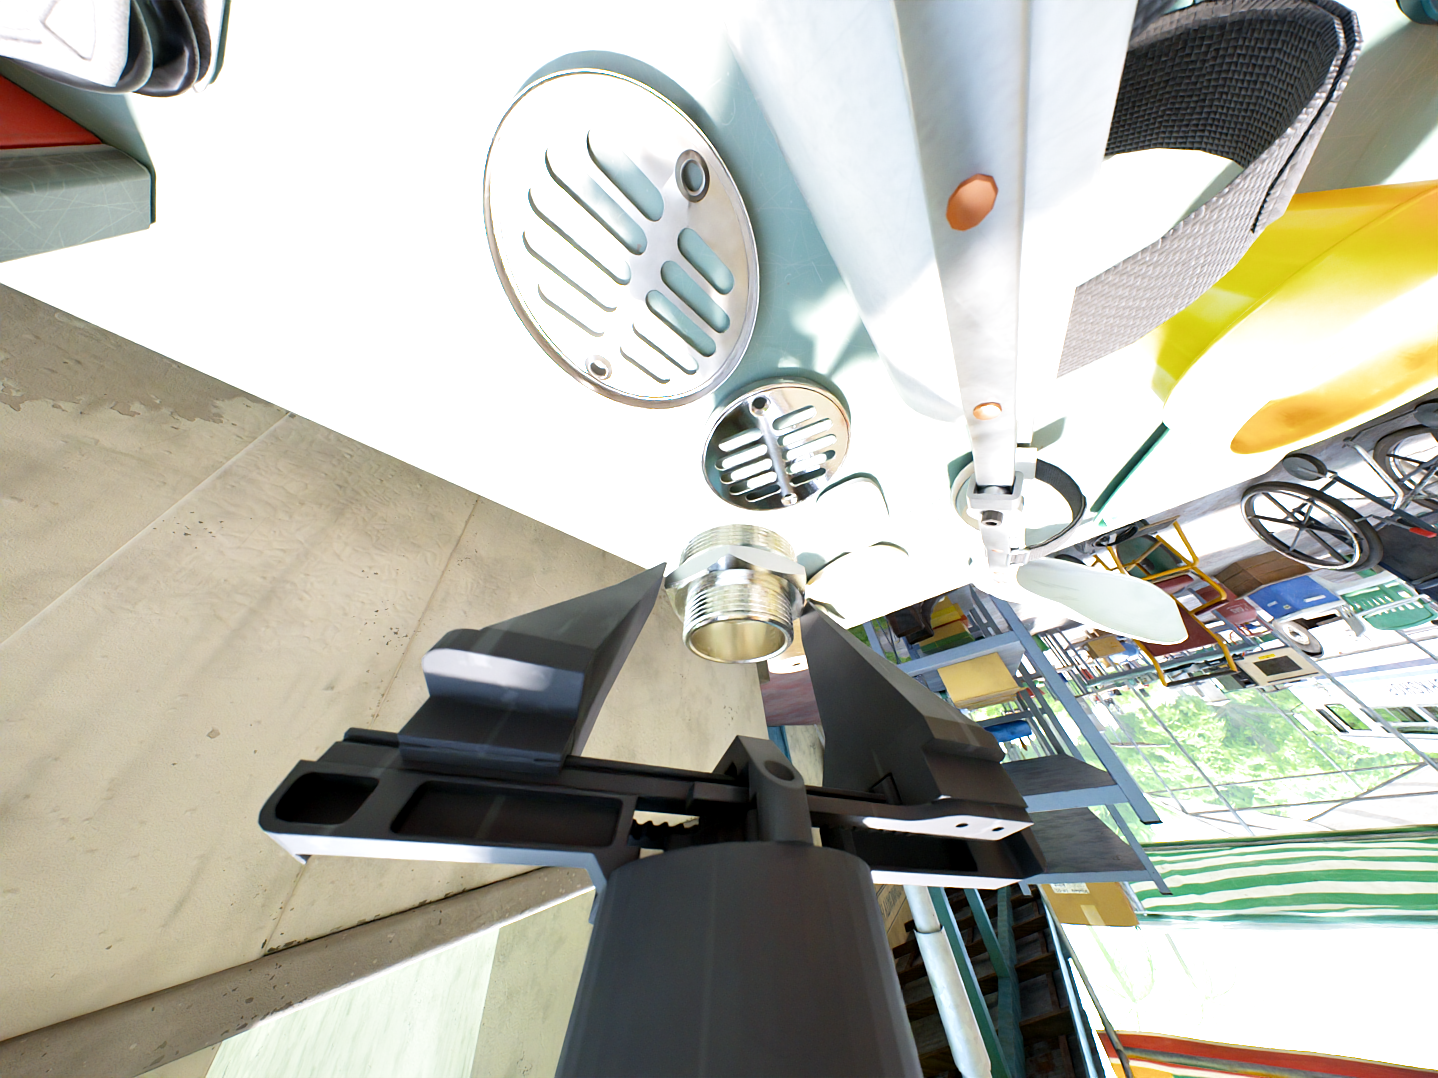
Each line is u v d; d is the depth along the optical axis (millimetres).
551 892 562
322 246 119
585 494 234
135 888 323
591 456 210
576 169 115
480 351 154
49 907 294
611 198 121
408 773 61
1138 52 91
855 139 62
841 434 215
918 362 110
